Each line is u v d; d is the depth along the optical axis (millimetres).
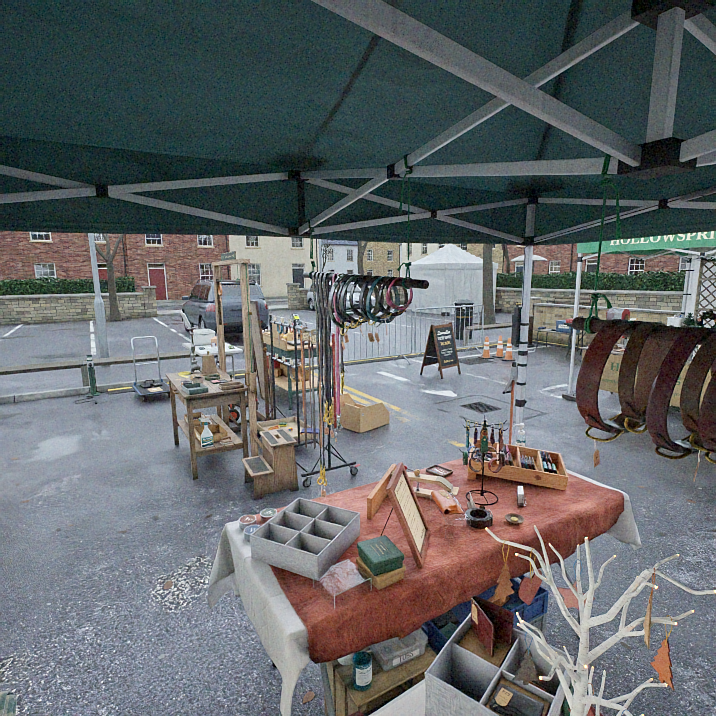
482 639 1170
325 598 1501
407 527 1642
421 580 1589
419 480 2164
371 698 1634
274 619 1441
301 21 1250
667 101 704
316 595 1515
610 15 1460
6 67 1232
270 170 1922
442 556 1716
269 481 3743
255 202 1913
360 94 1557
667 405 697
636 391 884
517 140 2089
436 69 1518
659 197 2113
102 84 1331
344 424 5430
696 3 673
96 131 1524
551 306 11514
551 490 2228
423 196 2323
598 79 1694
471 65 530
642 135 1867
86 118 1450
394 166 1317
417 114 1717
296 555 1610
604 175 810
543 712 993
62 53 1220
